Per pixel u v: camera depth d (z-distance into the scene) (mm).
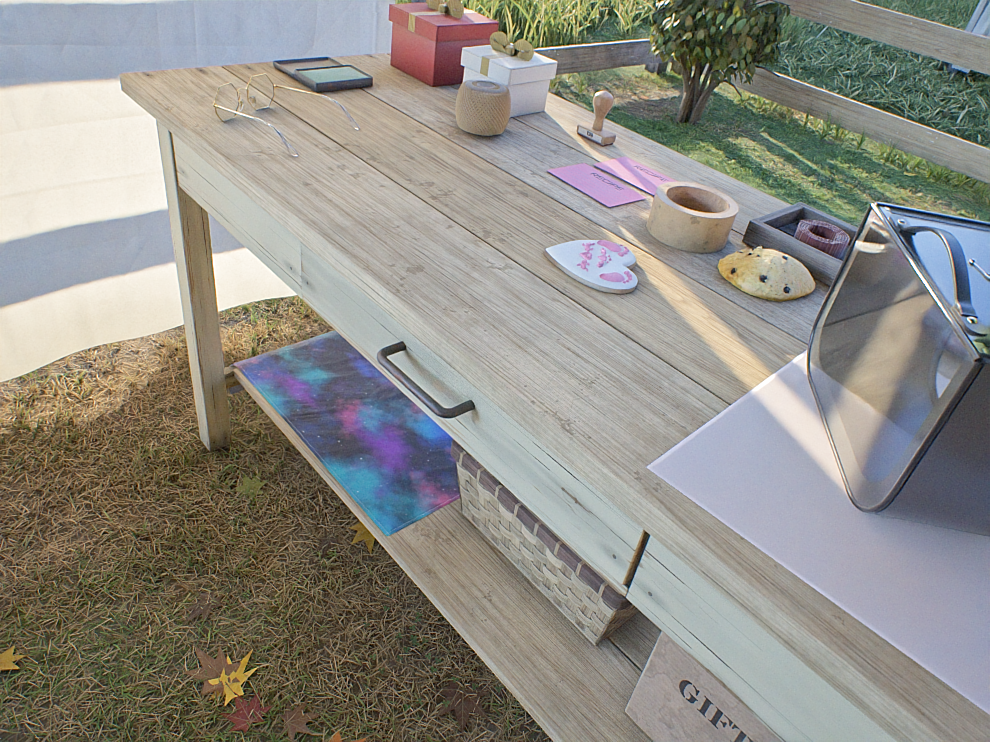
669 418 649
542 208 962
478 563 1192
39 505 1396
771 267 847
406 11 1280
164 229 1687
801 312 835
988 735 447
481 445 776
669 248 919
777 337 785
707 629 616
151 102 1075
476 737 1168
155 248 1697
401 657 1248
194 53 1523
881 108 4578
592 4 5538
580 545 703
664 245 924
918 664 481
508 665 1057
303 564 1380
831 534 563
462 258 826
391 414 1446
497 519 1176
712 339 764
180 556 1344
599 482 599
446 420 812
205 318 1385
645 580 655
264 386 1460
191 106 1073
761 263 851
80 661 1178
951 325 499
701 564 542
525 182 1025
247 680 1186
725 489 587
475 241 862
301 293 995
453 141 1111
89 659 1182
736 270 861
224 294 1884
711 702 882
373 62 1369
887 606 515
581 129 1194
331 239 819
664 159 1170
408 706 1182
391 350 815
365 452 1354
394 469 1330
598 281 811
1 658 1161
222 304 1898
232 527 1405
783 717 583
